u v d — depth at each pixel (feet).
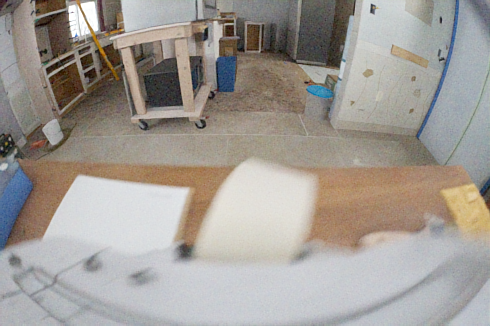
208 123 5.805
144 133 5.420
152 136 5.301
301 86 8.437
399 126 5.606
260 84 8.346
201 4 3.157
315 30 10.130
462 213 0.616
